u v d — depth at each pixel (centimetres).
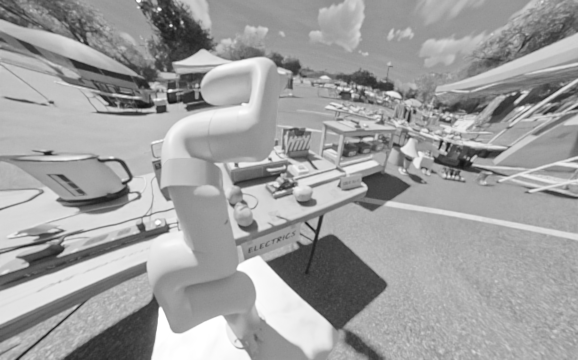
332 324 94.8
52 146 287.9
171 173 20.1
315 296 114.8
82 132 374.1
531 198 261.1
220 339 41.0
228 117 22.9
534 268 147.8
